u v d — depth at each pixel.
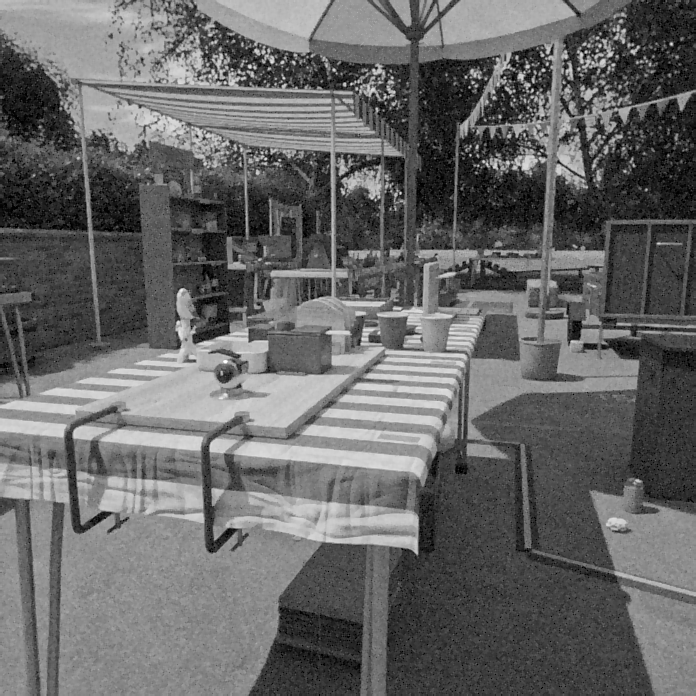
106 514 0.852
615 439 2.978
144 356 5.183
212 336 6.225
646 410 2.377
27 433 0.832
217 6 2.884
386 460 0.725
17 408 0.953
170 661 1.383
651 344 2.341
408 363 1.324
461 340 1.648
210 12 2.858
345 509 0.703
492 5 3.109
